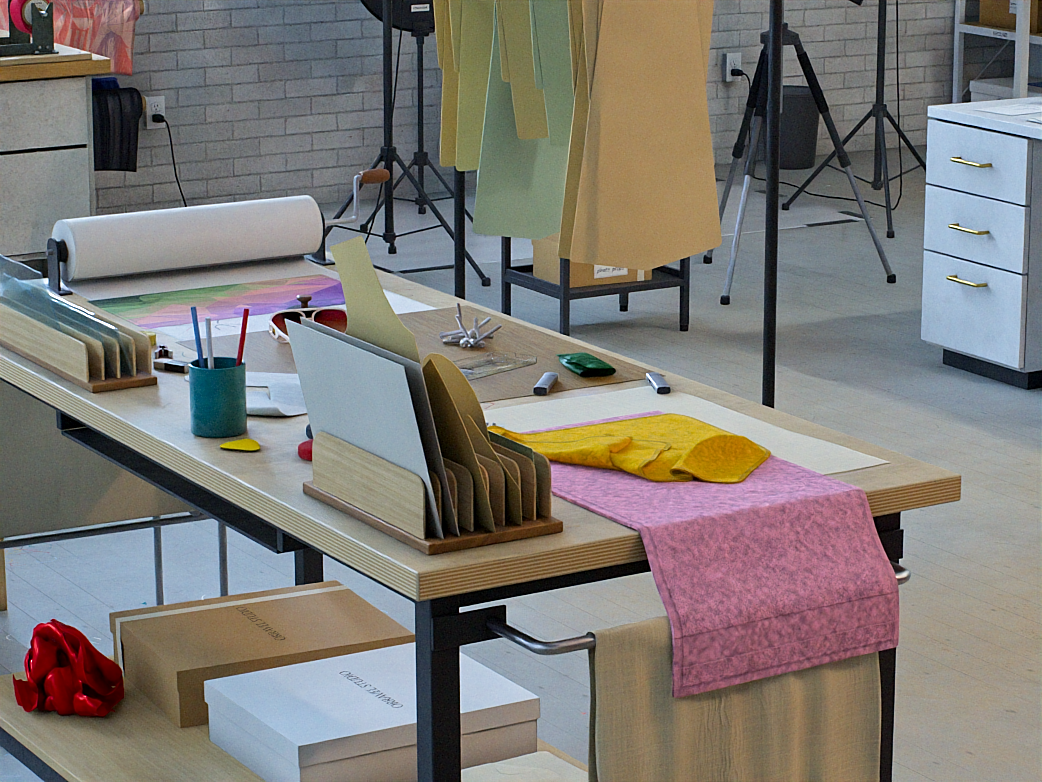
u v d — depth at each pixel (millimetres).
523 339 4457
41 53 7484
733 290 9252
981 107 8094
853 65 11969
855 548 3602
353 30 10592
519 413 4008
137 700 4755
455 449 3405
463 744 4462
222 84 10331
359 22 10600
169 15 10153
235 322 4547
